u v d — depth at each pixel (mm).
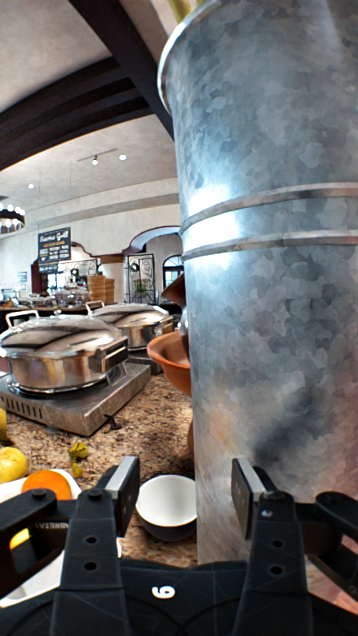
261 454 108
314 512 61
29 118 2864
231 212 107
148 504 328
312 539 56
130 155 4872
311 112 77
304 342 93
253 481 84
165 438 567
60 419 577
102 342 693
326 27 65
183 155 137
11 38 1616
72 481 295
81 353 637
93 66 2277
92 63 2270
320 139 78
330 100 73
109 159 4971
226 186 107
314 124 78
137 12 1606
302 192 84
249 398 111
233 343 115
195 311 144
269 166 91
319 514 59
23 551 55
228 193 107
